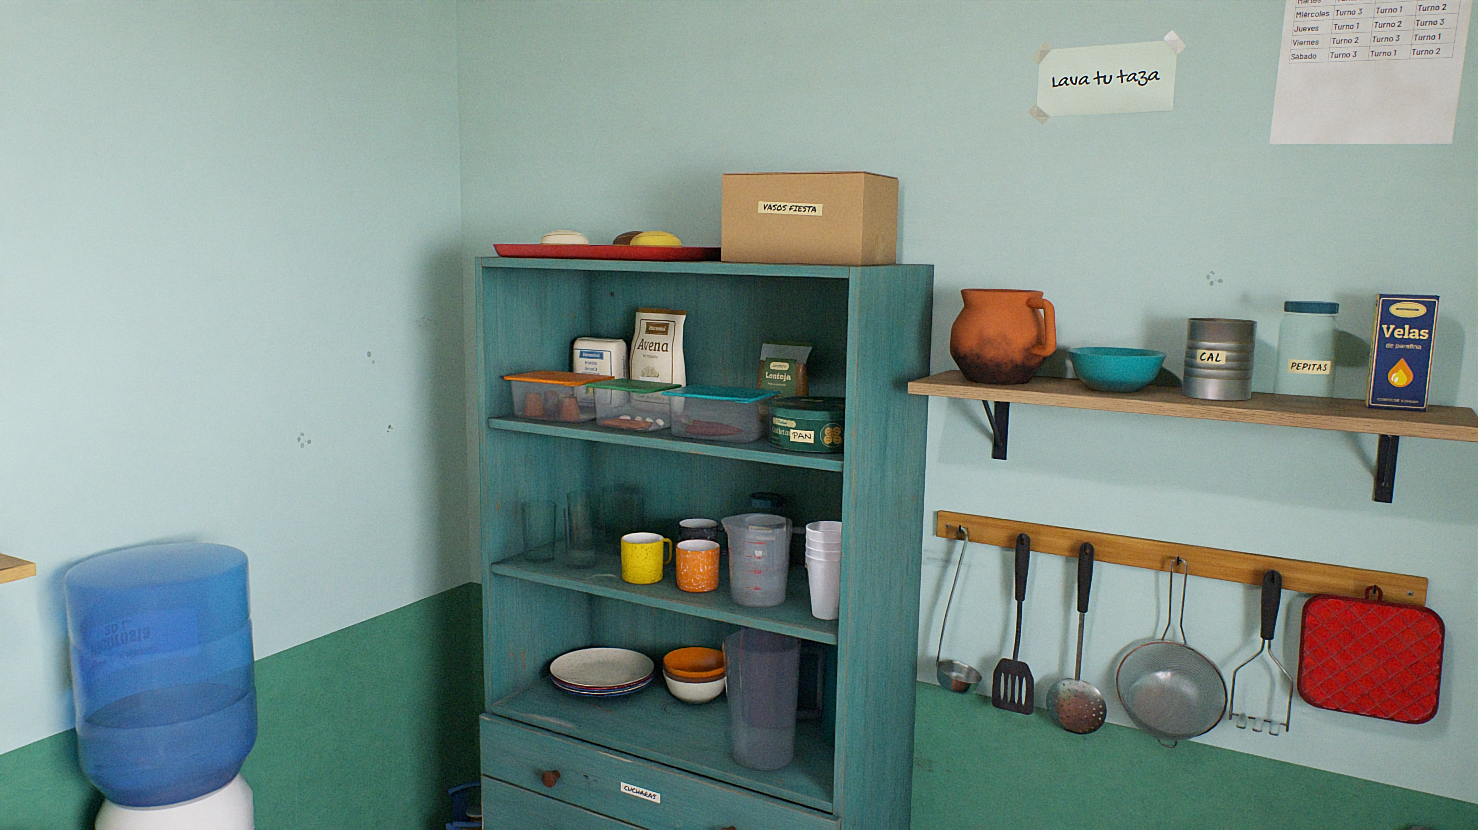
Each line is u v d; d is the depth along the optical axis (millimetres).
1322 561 1737
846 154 2049
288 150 2124
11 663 1763
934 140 1962
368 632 2410
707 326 2240
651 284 2295
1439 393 1630
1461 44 1561
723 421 2137
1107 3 1789
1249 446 1769
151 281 1908
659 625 2400
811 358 2131
